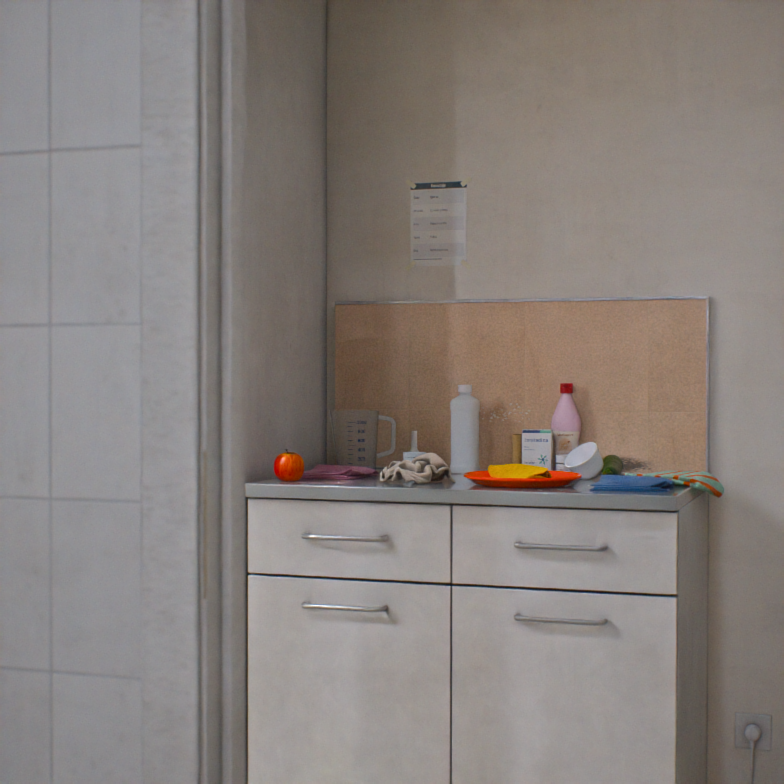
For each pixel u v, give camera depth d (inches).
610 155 134.26
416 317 140.22
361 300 142.68
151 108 61.28
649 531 111.89
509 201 137.53
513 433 137.16
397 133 141.18
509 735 115.85
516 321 136.91
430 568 117.87
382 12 141.52
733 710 131.23
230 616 62.61
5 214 64.42
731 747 131.34
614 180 134.17
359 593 119.96
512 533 115.53
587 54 134.84
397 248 141.35
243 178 64.65
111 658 62.94
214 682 62.13
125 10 62.26
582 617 113.74
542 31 136.23
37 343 63.96
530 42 136.63
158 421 61.38
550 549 113.04
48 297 63.75
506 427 137.38
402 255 141.19
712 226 131.25
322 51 142.26
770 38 129.30
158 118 61.17
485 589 116.34
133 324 62.39
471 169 138.74
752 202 130.04
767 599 130.09
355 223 142.77
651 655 111.97
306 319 138.74
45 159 63.69
